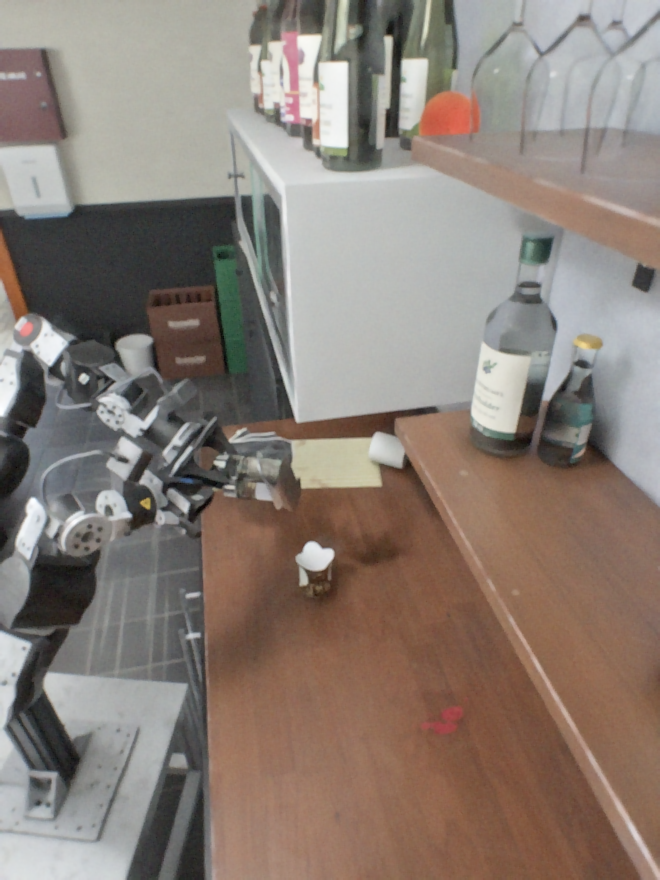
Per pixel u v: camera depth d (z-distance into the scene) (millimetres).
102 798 1124
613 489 669
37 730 1025
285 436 1436
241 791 744
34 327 907
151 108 3052
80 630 2033
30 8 2732
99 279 3485
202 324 3438
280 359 963
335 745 791
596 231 336
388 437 1300
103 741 1218
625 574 560
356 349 792
